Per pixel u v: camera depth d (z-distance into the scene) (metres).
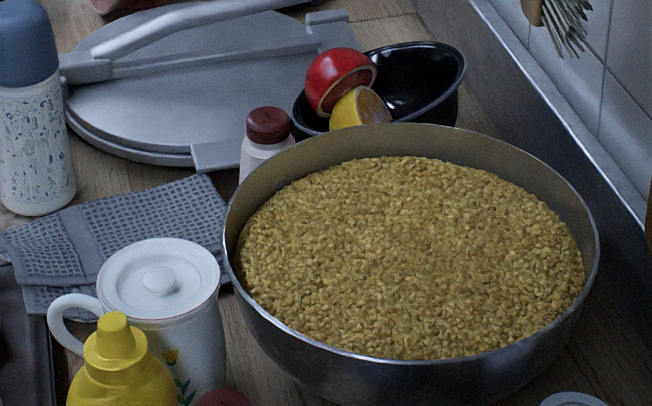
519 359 0.877
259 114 1.108
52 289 1.037
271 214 1.021
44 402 0.953
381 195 1.049
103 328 0.810
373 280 0.960
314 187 1.061
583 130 1.097
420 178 1.071
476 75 1.311
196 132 1.202
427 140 1.097
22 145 1.126
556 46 0.965
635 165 1.034
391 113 1.264
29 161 1.134
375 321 0.918
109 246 1.089
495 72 1.255
